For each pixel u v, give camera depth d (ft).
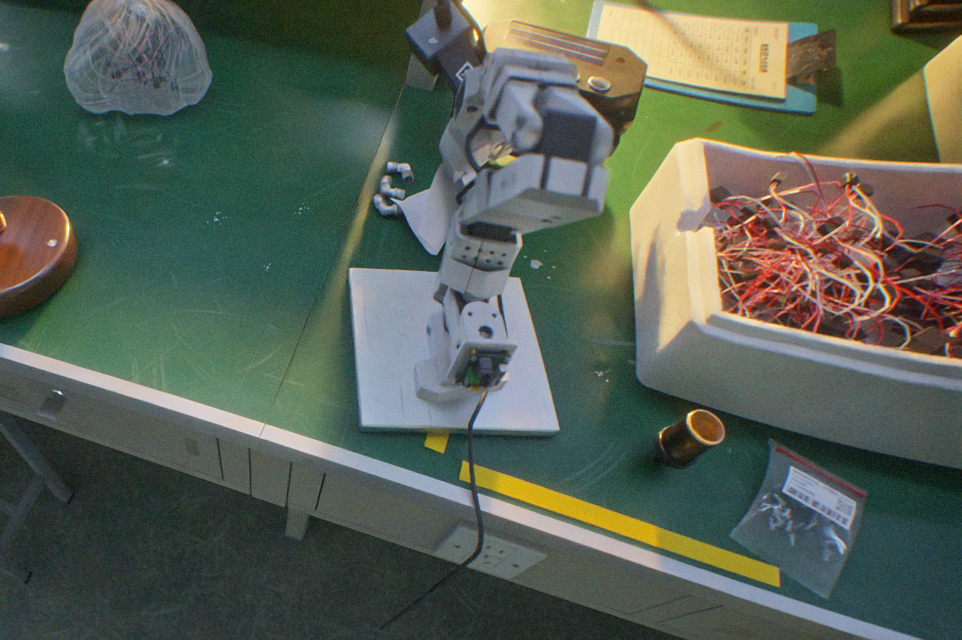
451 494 1.482
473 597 3.813
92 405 1.797
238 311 1.739
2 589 3.844
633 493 1.483
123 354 1.675
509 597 3.808
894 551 1.406
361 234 1.883
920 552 1.405
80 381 1.635
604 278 1.820
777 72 2.334
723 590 1.361
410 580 3.870
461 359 1.382
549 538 1.463
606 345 1.697
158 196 1.971
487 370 1.314
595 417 1.585
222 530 4.027
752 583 1.370
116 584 3.866
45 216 1.789
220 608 3.799
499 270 1.374
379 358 1.612
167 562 3.932
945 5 2.366
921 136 2.143
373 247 1.857
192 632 3.733
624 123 1.654
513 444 1.547
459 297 1.444
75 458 4.264
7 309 1.700
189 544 3.985
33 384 1.815
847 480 1.497
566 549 1.483
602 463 1.522
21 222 1.781
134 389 1.620
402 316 1.677
